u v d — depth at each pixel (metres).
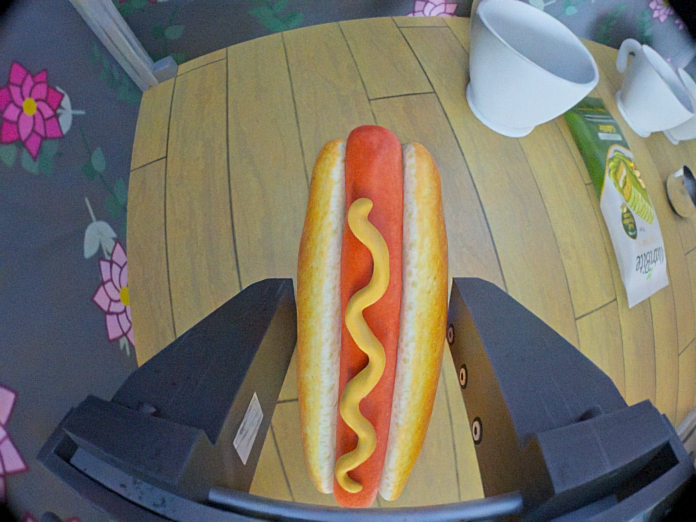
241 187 0.192
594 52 0.219
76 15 0.103
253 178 0.193
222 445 0.050
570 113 0.176
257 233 0.185
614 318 0.161
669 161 0.186
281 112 0.203
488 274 0.174
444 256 0.101
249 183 0.192
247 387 0.066
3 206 0.076
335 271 0.098
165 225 0.190
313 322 0.099
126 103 0.194
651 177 0.182
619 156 0.161
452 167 0.189
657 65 0.138
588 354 0.158
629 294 0.149
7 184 0.078
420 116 0.198
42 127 0.100
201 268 0.182
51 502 0.053
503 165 0.188
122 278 0.177
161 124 0.210
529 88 0.129
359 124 0.198
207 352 0.074
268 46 0.221
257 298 0.099
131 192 0.198
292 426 0.161
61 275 0.117
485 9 0.134
